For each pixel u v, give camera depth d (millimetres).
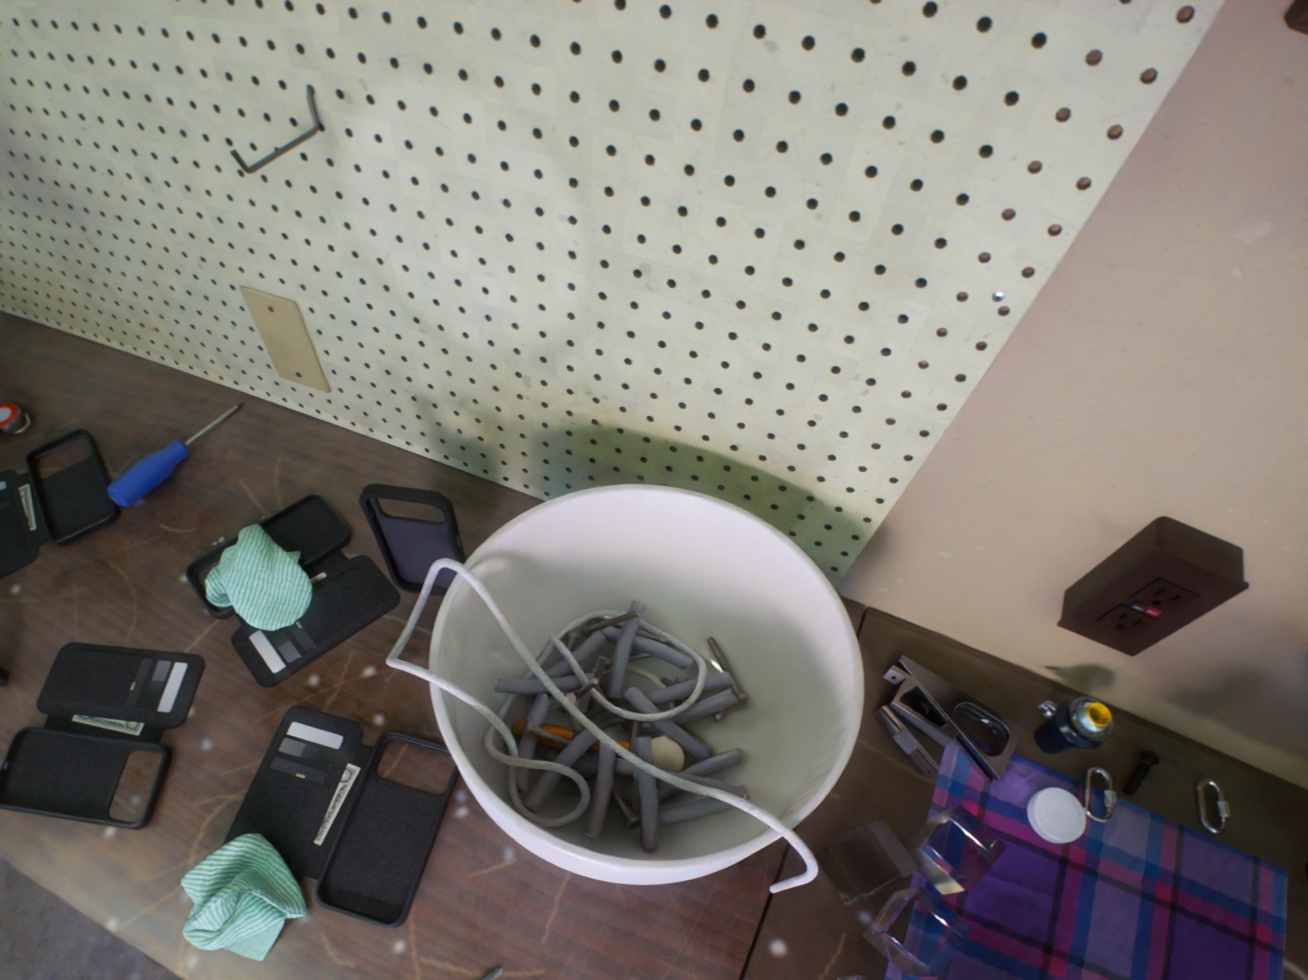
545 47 341
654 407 542
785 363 454
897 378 426
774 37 296
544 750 589
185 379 811
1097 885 555
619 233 423
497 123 391
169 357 797
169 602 671
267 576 652
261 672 636
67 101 500
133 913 541
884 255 364
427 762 602
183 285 660
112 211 602
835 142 325
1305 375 325
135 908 543
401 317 575
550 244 452
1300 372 325
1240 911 543
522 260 473
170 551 698
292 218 525
